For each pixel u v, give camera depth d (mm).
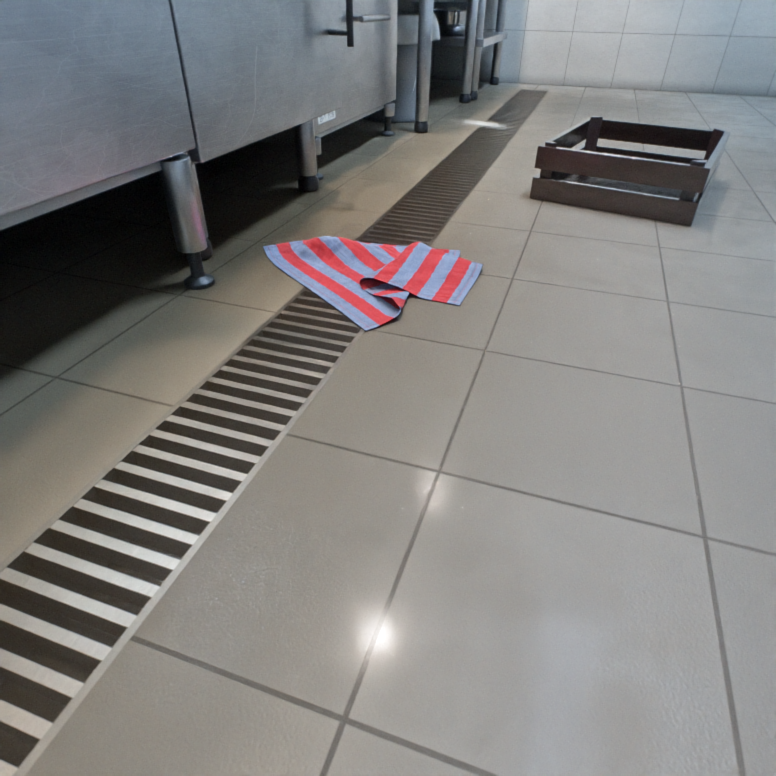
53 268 766
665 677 313
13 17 422
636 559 378
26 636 340
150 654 321
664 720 294
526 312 673
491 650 325
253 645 326
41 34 446
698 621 341
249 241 857
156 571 378
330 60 933
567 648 326
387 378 554
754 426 498
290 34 801
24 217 484
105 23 500
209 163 1246
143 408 510
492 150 1387
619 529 399
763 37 2105
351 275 753
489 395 532
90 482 433
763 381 557
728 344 616
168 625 335
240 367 585
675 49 2212
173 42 582
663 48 2223
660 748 283
